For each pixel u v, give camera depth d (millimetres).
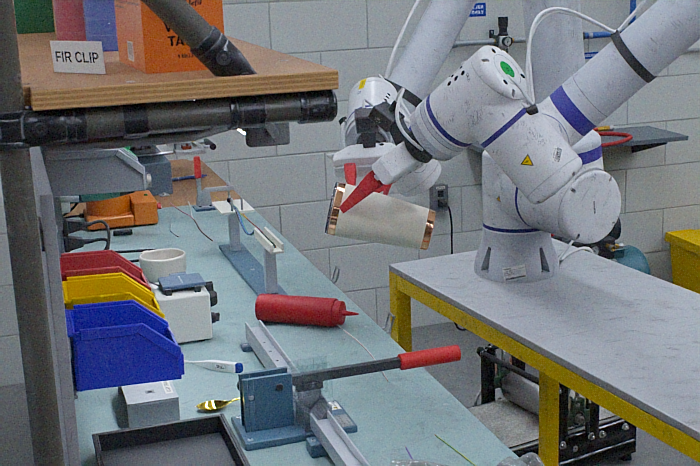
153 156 3542
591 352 2094
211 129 1106
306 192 4619
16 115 975
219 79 1019
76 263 1634
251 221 3073
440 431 1700
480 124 1649
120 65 1169
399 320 2727
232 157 4487
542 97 2316
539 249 2570
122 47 1187
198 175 2705
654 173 5128
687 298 2389
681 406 1839
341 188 1839
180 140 1076
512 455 1612
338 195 1829
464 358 4537
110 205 3030
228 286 2479
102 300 1425
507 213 2526
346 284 4771
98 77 1058
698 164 5192
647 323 2242
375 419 1752
